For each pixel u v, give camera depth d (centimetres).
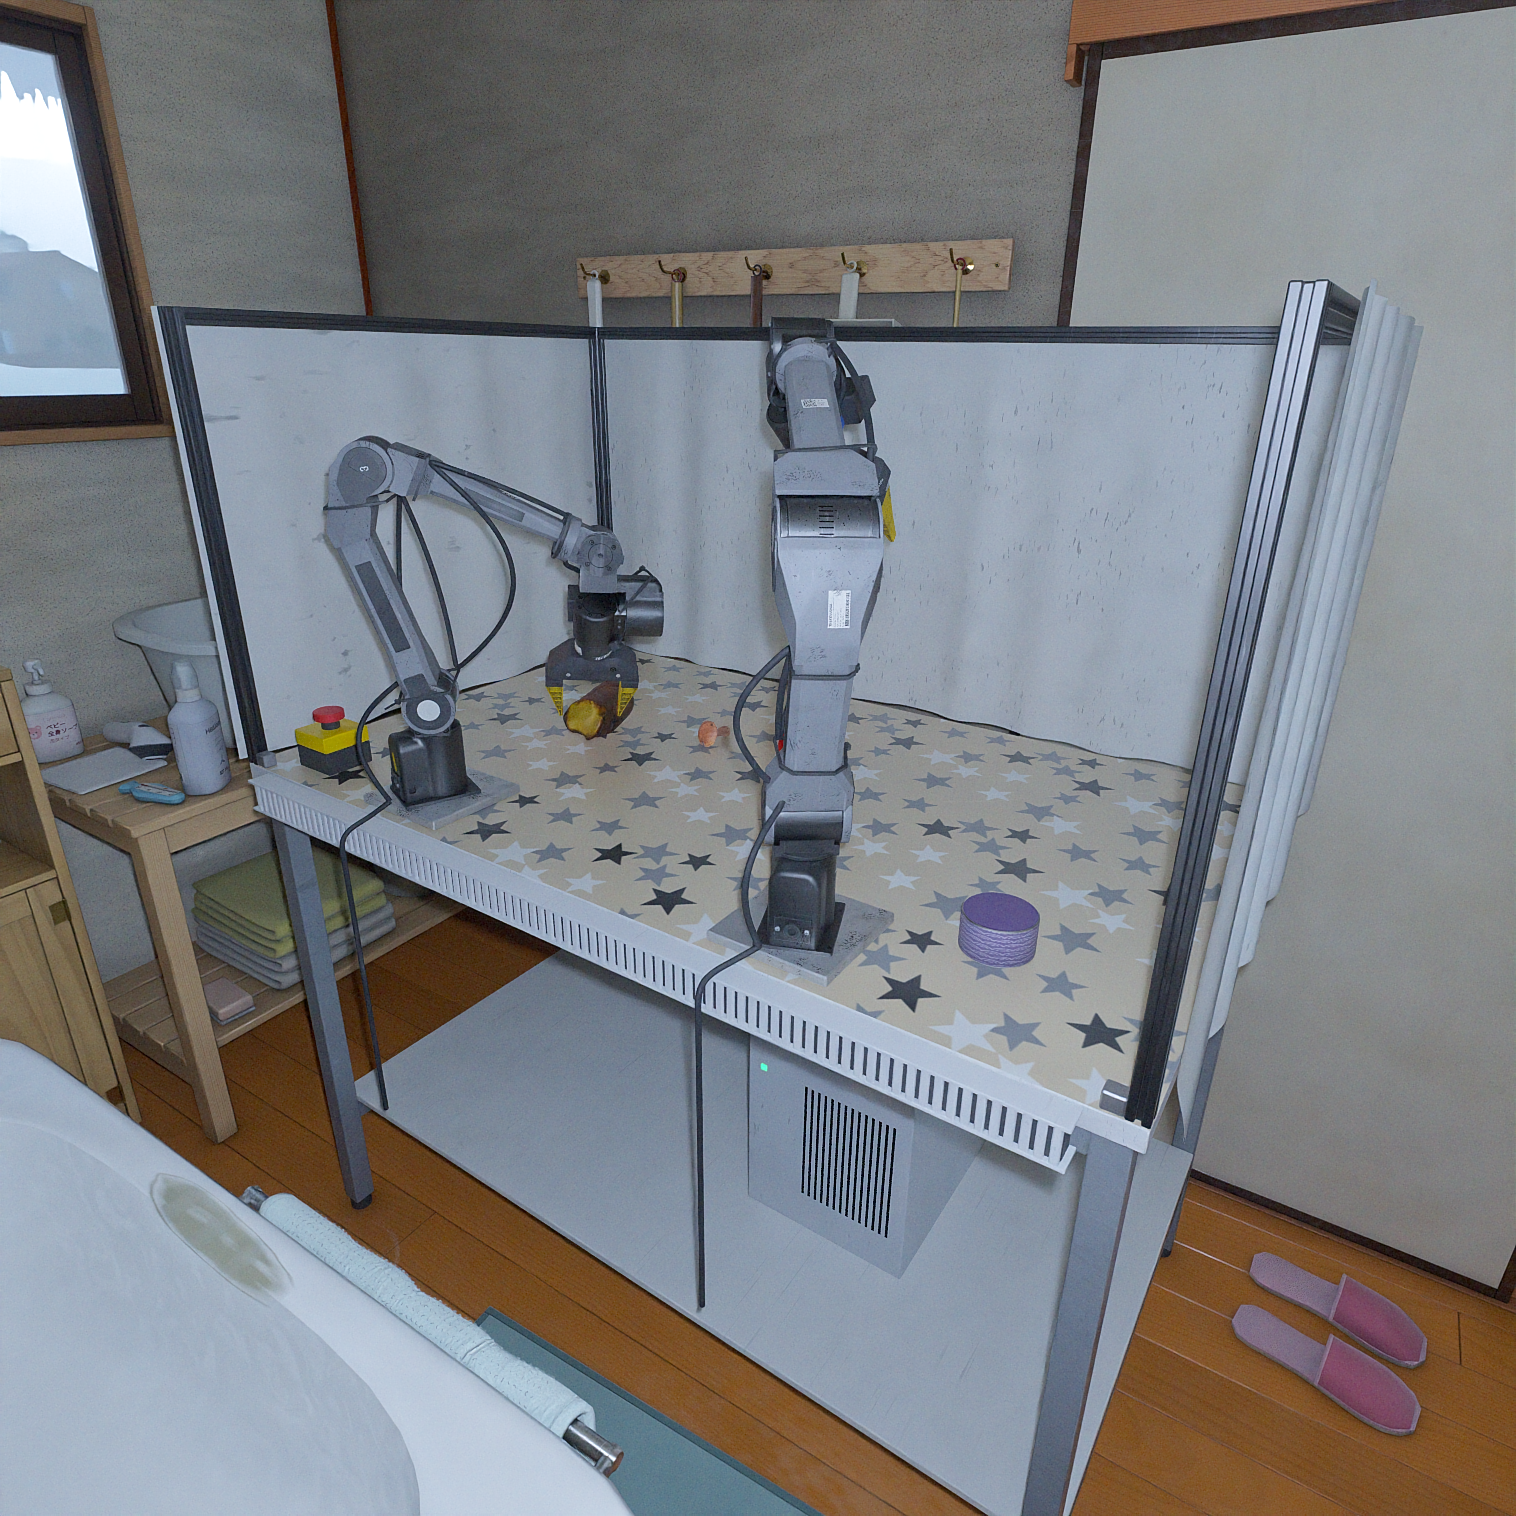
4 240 166.2
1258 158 124.0
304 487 134.9
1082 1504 125.2
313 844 239.5
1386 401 87.7
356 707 149.1
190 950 166.4
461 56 188.5
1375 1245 161.2
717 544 172.1
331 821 122.2
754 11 156.4
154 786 163.7
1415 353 107.6
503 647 170.4
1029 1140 76.7
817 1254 132.7
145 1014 186.3
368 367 138.9
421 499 150.4
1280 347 53.6
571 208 186.1
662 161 173.1
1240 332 116.0
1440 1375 142.0
